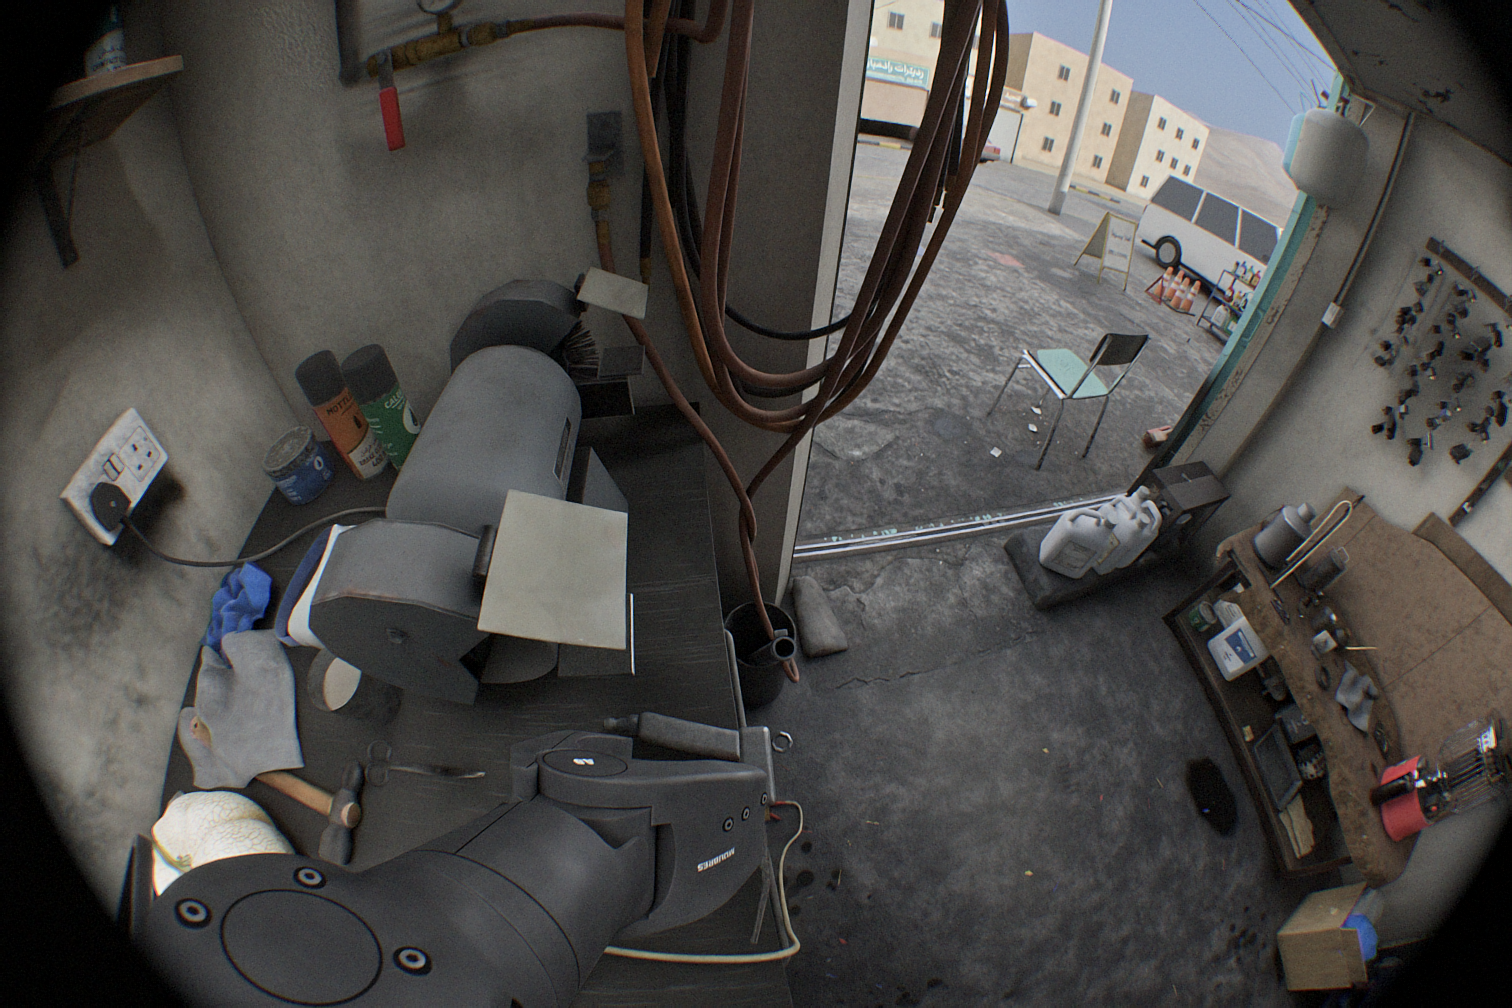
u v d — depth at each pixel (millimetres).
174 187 192
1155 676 1230
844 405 593
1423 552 510
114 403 165
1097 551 1302
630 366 462
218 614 290
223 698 227
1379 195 486
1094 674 1260
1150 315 4027
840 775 1057
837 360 495
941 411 2258
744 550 776
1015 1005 522
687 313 458
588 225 492
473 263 483
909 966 655
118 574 156
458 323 534
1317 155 561
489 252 480
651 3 297
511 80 342
